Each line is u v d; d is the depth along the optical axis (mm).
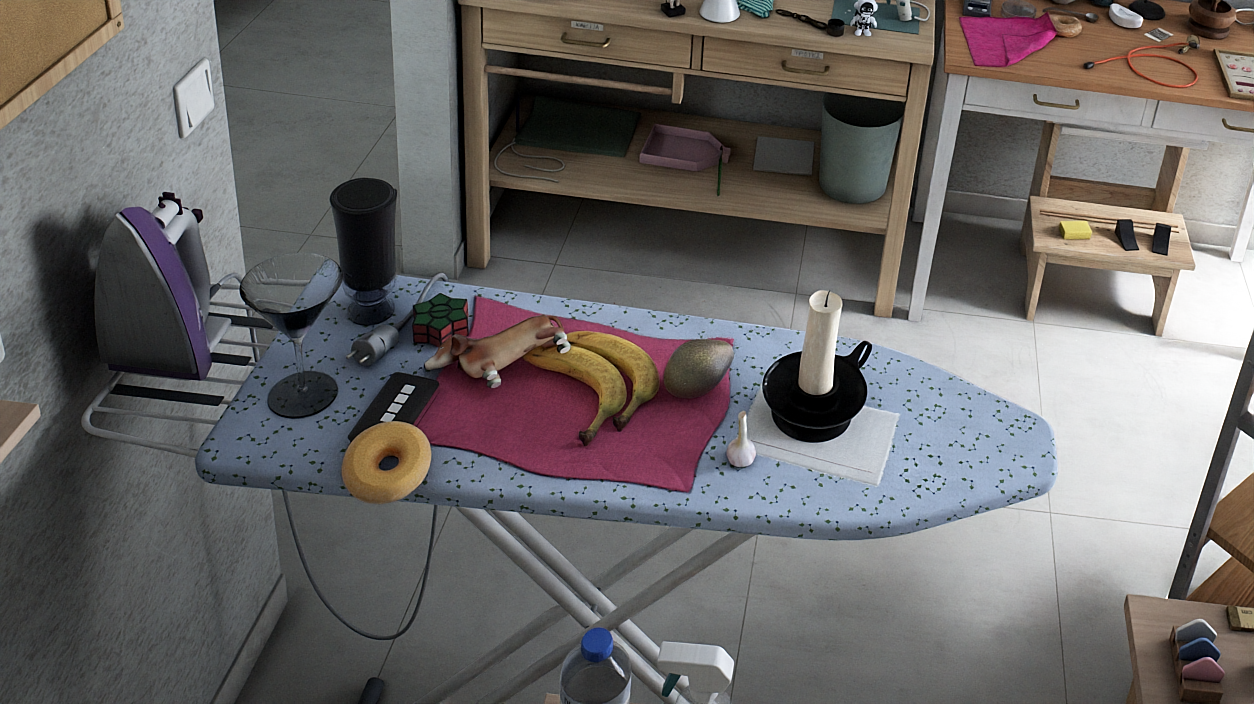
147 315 1544
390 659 2269
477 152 3042
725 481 1572
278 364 1641
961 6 3152
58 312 1534
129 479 1746
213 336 1669
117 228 1481
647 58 2920
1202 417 3070
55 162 1490
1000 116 3527
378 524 2508
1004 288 3396
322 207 3318
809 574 2538
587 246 3322
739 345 1782
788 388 1682
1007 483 1628
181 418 1568
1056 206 3319
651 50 2911
